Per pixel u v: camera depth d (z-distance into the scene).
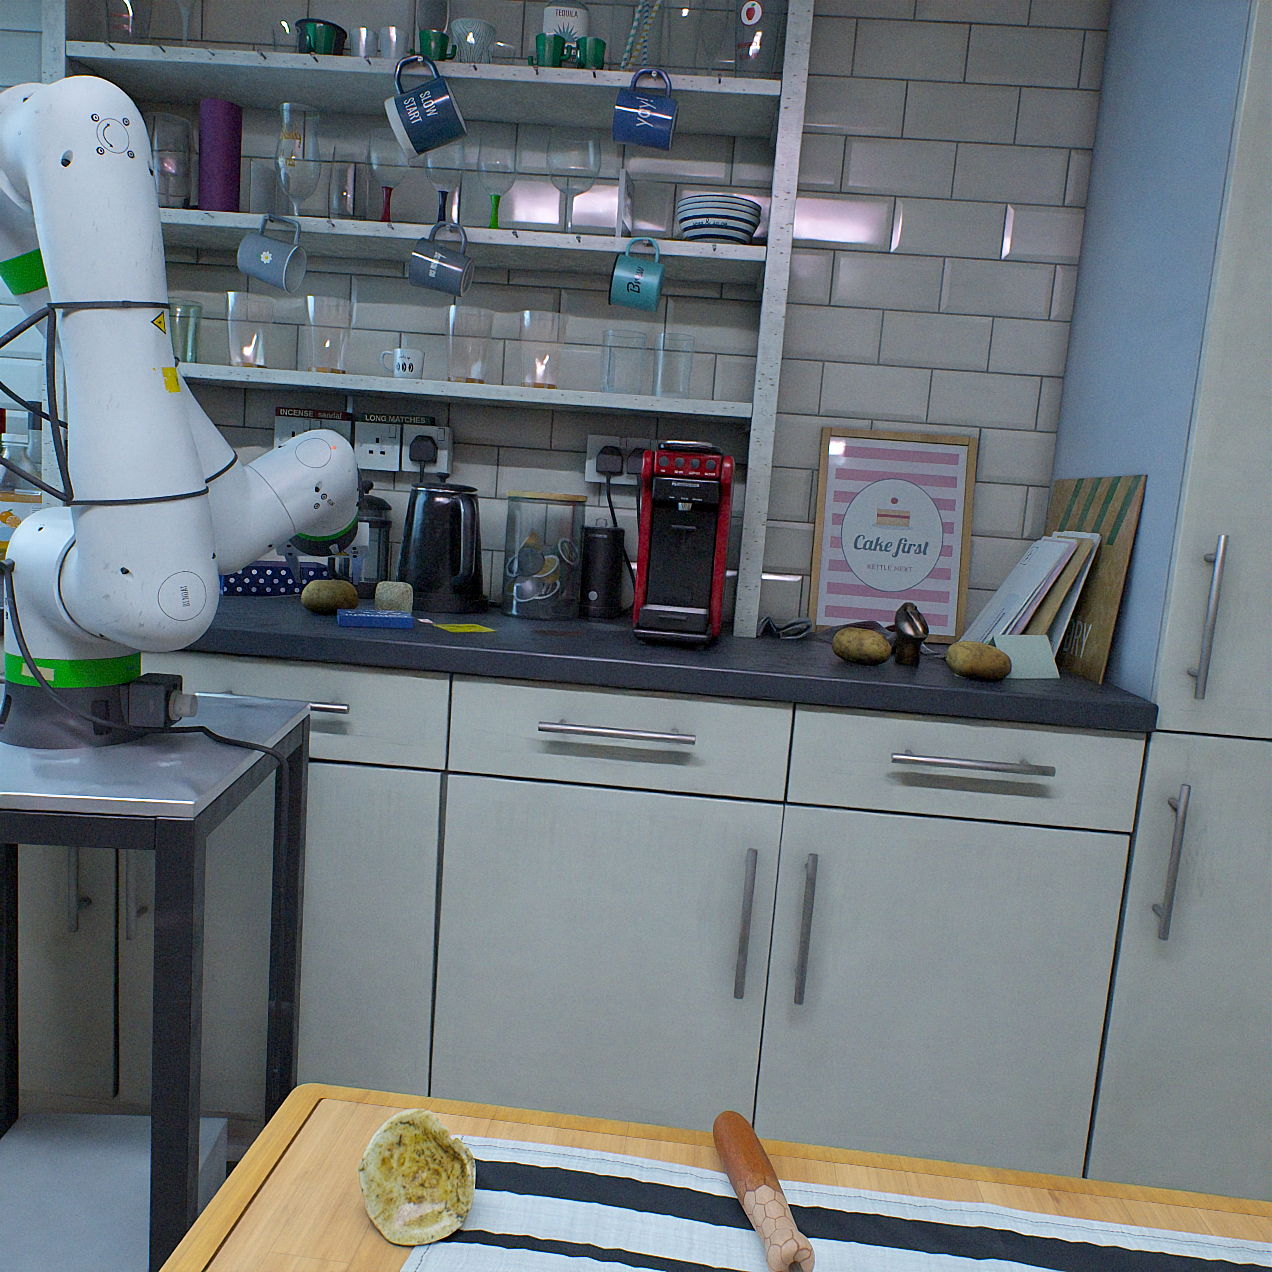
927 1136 1.541
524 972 1.548
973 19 1.848
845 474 1.934
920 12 1.851
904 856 1.490
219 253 1.980
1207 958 1.481
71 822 0.969
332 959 1.564
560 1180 0.591
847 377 1.938
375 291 1.971
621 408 1.759
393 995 1.565
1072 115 1.856
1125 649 1.550
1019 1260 0.554
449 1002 1.561
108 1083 1.613
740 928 1.477
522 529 2.011
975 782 1.470
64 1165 1.308
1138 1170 1.528
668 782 1.497
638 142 1.680
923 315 1.917
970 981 1.507
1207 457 1.395
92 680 1.126
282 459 1.288
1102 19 1.833
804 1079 1.542
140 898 1.571
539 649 1.489
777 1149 0.642
